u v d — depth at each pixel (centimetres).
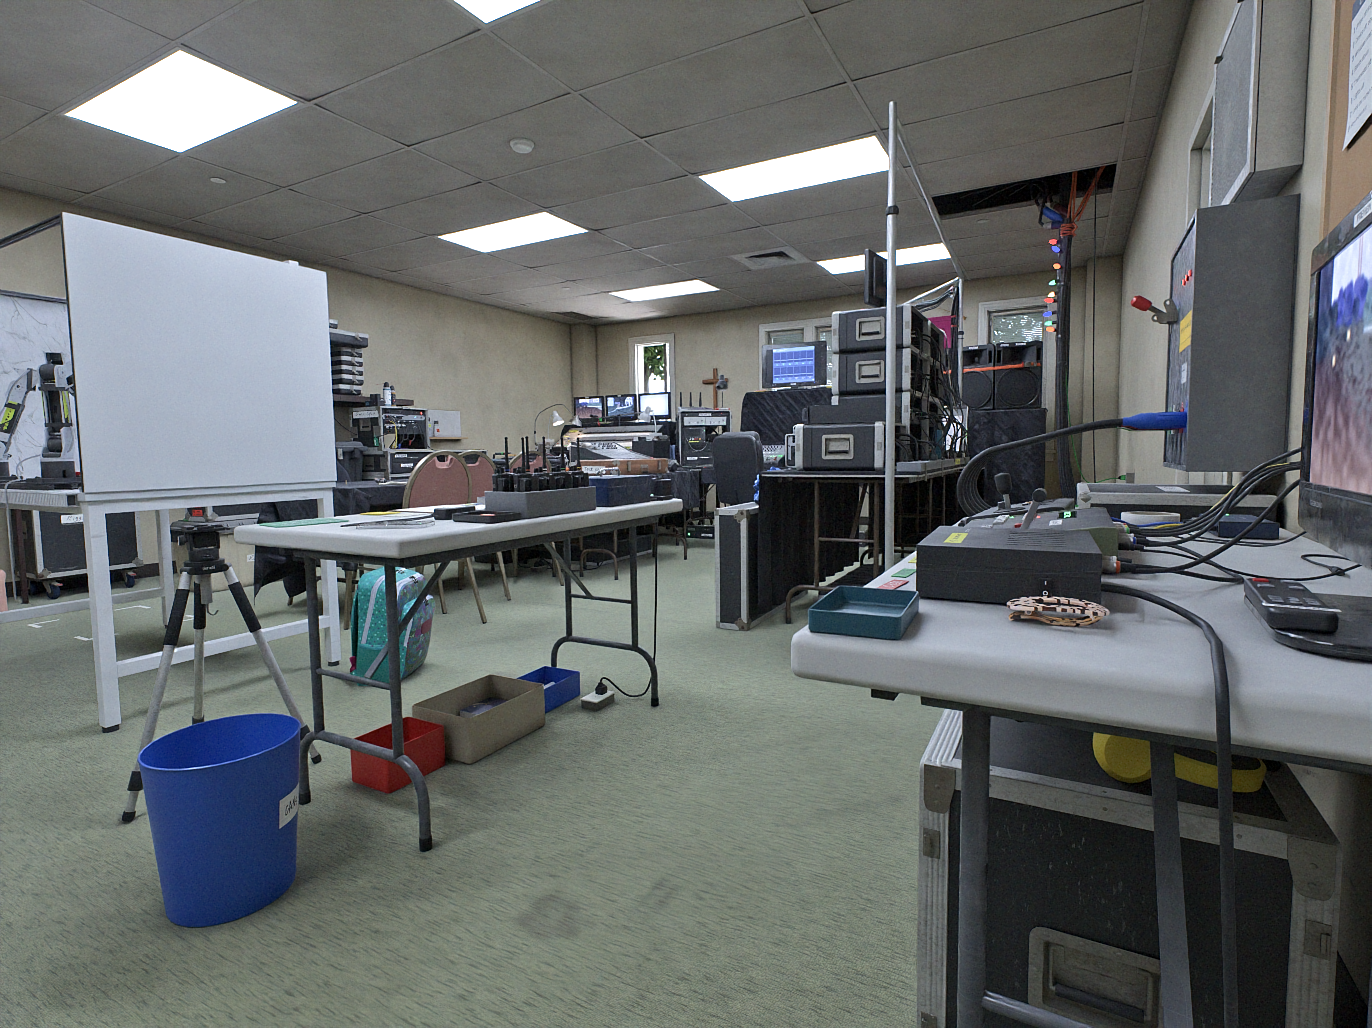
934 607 74.6
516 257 637.7
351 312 679.0
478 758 206.4
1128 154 430.9
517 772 198.9
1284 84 139.2
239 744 156.7
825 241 602.1
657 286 758.5
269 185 460.8
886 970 121.6
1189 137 282.3
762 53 314.5
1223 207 145.7
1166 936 67.8
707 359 908.2
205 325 252.6
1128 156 433.9
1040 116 377.9
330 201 490.7
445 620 381.8
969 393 674.5
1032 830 88.0
